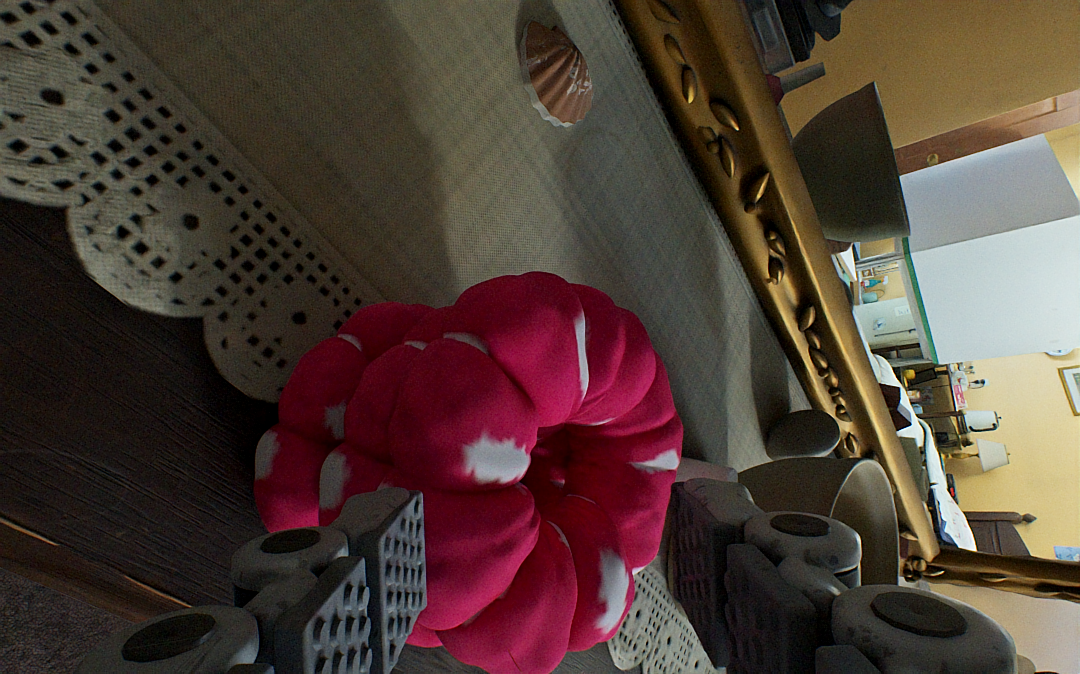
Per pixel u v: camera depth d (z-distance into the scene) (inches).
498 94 10.85
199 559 7.20
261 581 2.80
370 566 3.25
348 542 3.29
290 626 2.31
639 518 6.78
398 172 9.28
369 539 3.25
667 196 15.04
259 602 2.56
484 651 5.29
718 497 3.64
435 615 4.94
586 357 6.30
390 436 5.29
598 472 6.96
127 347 6.71
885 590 2.34
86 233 6.41
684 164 15.69
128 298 6.68
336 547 3.04
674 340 15.18
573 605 5.77
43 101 6.17
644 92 14.36
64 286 6.31
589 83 12.17
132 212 6.72
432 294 9.71
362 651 2.90
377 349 7.65
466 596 4.86
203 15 7.28
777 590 2.45
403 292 9.31
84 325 6.43
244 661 2.12
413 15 9.53
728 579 2.88
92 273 6.44
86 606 30.03
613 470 6.92
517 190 11.17
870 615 2.15
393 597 3.36
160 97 6.94
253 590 2.82
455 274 10.06
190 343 7.17
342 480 6.03
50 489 6.20
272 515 6.87
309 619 2.35
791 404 20.79
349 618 2.75
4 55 5.95
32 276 6.12
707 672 16.15
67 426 6.31
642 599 13.95
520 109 11.26
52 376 6.22
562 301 5.96
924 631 2.00
